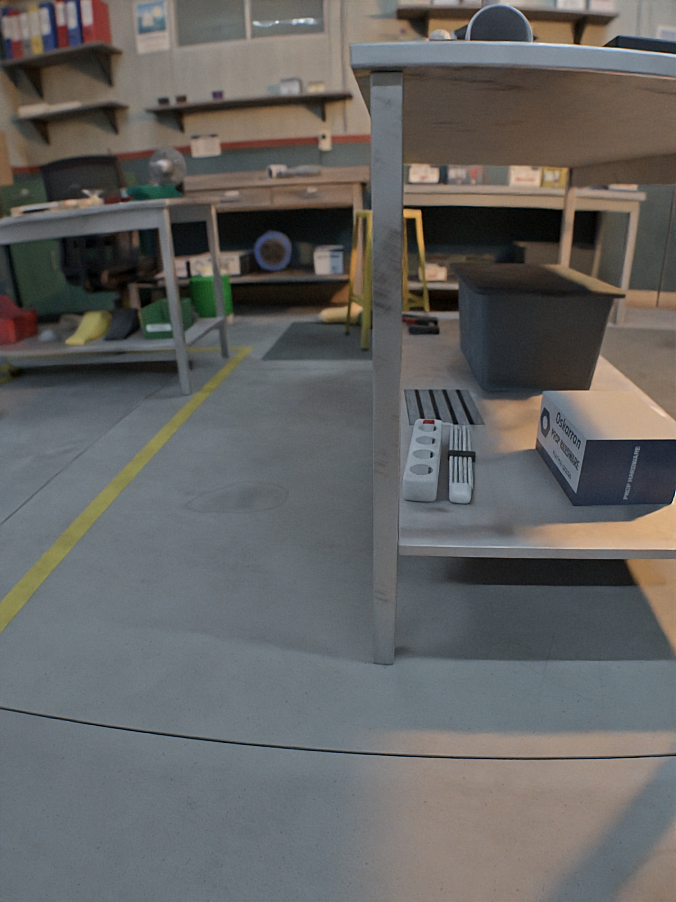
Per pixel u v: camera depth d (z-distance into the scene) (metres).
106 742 0.739
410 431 1.118
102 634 0.942
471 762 0.710
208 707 0.803
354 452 1.604
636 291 3.606
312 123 3.314
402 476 0.945
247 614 0.994
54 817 0.627
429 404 1.250
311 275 3.334
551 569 1.089
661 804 0.627
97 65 3.198
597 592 1.018
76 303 3.485
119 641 0.927
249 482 1.452
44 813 0.631
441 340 1.790
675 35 2.821
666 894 0.524
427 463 0.896
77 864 0.574
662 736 0.720
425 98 0.641
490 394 1.311
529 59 0.461
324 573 1.100
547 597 1.013
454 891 0.555
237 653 0.906
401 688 0.834
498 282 1.248
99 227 1.820
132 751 0.728
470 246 3.600
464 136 1.046
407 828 0.629
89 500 1.380
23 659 0.879
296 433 1.738
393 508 0.735
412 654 0.898
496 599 1.014
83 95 3.296
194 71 3.199
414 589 1.049
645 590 1.014
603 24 2.818
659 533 0.765
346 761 0.719
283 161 3.441
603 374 1.452
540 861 0.579
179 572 1.108
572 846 0.592
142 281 2.916
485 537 0.774
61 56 3.016
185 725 0.772
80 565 1.128
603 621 0.946
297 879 0.573
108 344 2.103
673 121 0.690
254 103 3.236
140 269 2.676
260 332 3.027
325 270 3.383
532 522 0.805
